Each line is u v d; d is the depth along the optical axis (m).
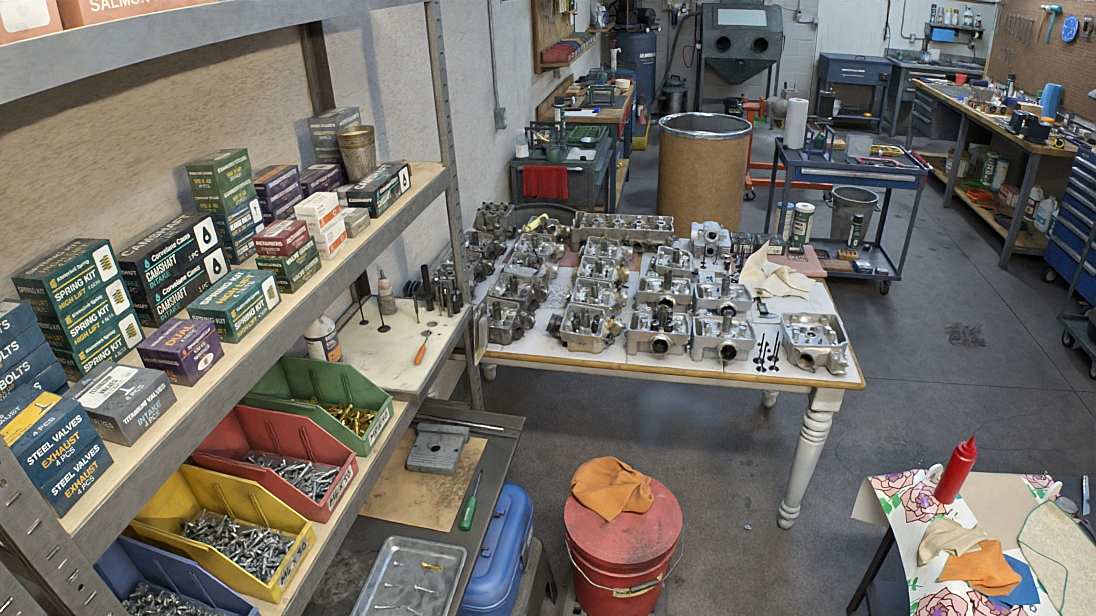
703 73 6.649
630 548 1.442
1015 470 2.075
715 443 2.411
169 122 0.997
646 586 1.465
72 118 0.795
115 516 0.547
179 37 0.589
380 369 1.374
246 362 0.760
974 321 3.040
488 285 2.142
